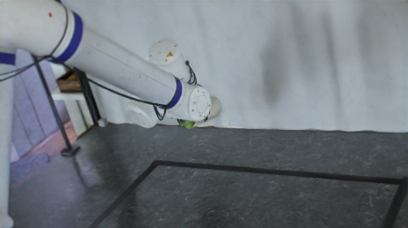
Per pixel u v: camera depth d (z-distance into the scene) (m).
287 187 2.004
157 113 1.827
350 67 2.103
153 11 2.325
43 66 4.956
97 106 2.717
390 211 1.787
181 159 2.311
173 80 1.728
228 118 2.448
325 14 2.034
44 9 1.344
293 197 1.949
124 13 2.380
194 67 2.380
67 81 3.227
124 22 2.405
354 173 1.994
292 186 2.003
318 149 2.169
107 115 2.731
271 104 2.321
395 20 1.953
